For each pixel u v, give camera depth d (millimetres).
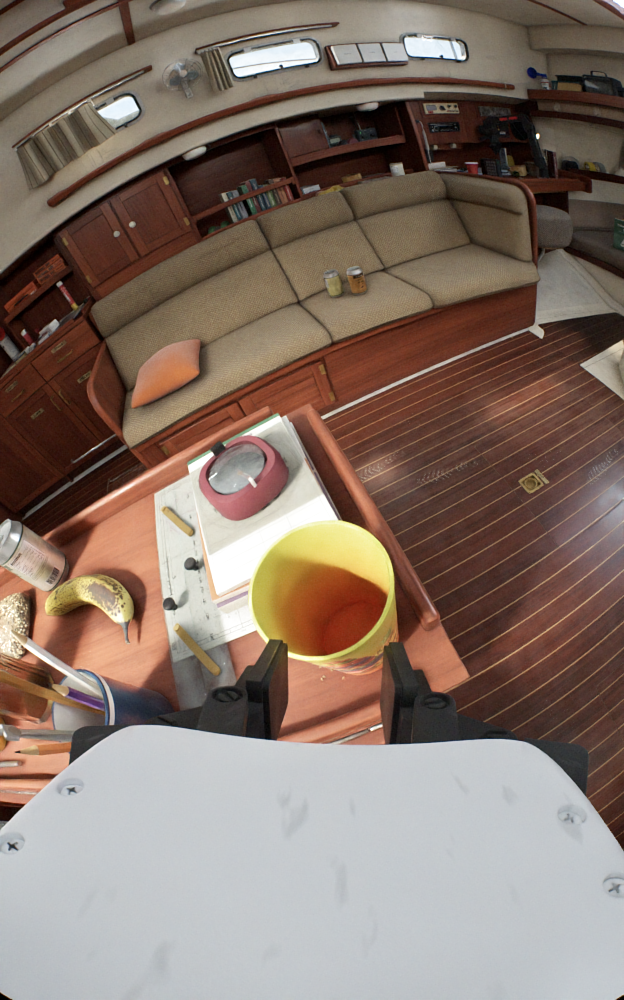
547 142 1282
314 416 413
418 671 120
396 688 98
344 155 1637
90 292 1512
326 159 1637
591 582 843
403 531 1147
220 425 1417
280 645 133
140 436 1273
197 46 561
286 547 216
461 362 1533
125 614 343
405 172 1560
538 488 1072
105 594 351
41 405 1552
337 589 275
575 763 56
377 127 1464
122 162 953
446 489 1185
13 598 405
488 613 913
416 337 1426
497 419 1286
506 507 1076
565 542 941
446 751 57
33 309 1534
